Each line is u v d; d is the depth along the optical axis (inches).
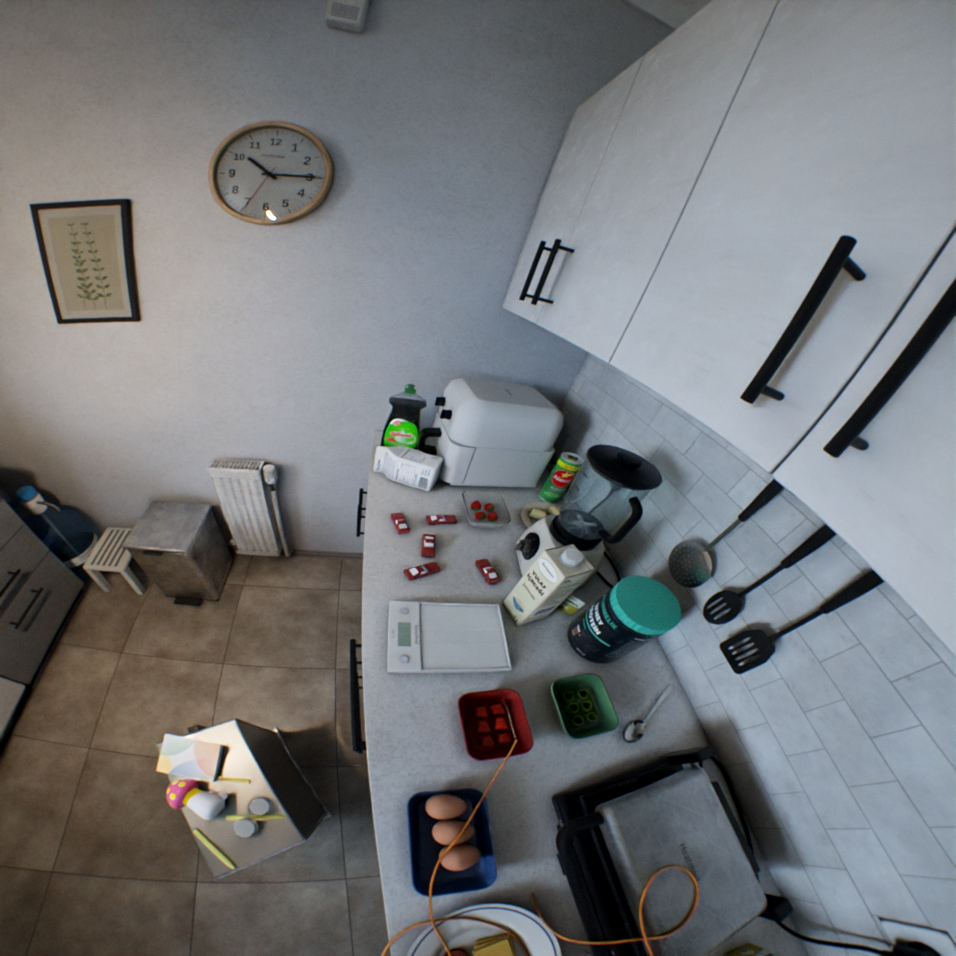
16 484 38.30
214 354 34.00
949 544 4.38
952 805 5.42
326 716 41.42
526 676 22.44
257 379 37.80
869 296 5.65
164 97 12.35
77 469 40.07
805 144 5.47
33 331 24.06
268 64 12.55
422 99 17.53
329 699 43.80
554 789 15.56
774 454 9.13
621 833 10.70
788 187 6.64
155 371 33.33
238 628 48.98
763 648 16.53
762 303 8.94
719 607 22.16
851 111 3.86
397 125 19.31
